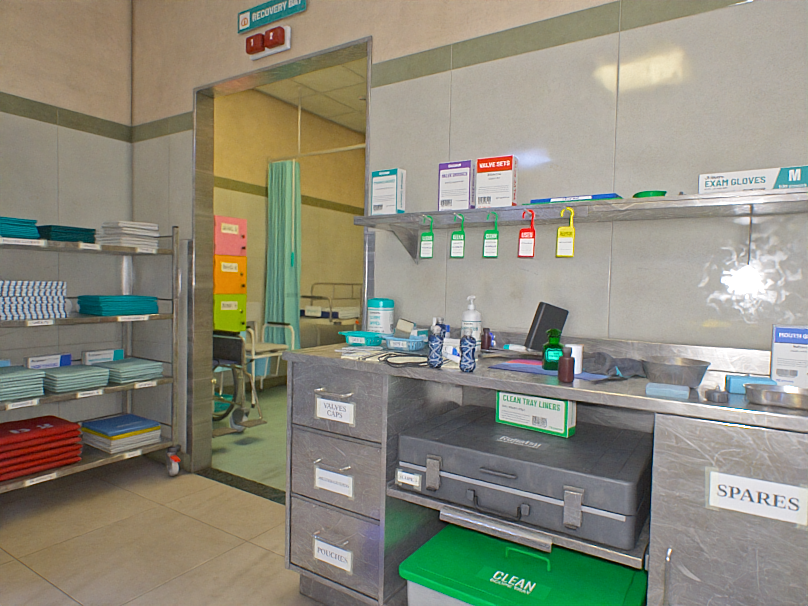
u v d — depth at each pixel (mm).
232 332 3696
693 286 1561
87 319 2465
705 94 1535
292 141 5409
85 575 1894
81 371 2539
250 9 2566
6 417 2684
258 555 2057
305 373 1727
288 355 1724
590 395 1199
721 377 1409
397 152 2127
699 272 1552
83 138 2943
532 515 1303
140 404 3181
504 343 1875
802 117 1413
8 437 2271
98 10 2989
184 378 2935
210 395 2987
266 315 5127
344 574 1653
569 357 1275
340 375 1645
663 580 1135
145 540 2155
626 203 1437
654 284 1619
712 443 1079
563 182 1765
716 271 1529
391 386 1557
